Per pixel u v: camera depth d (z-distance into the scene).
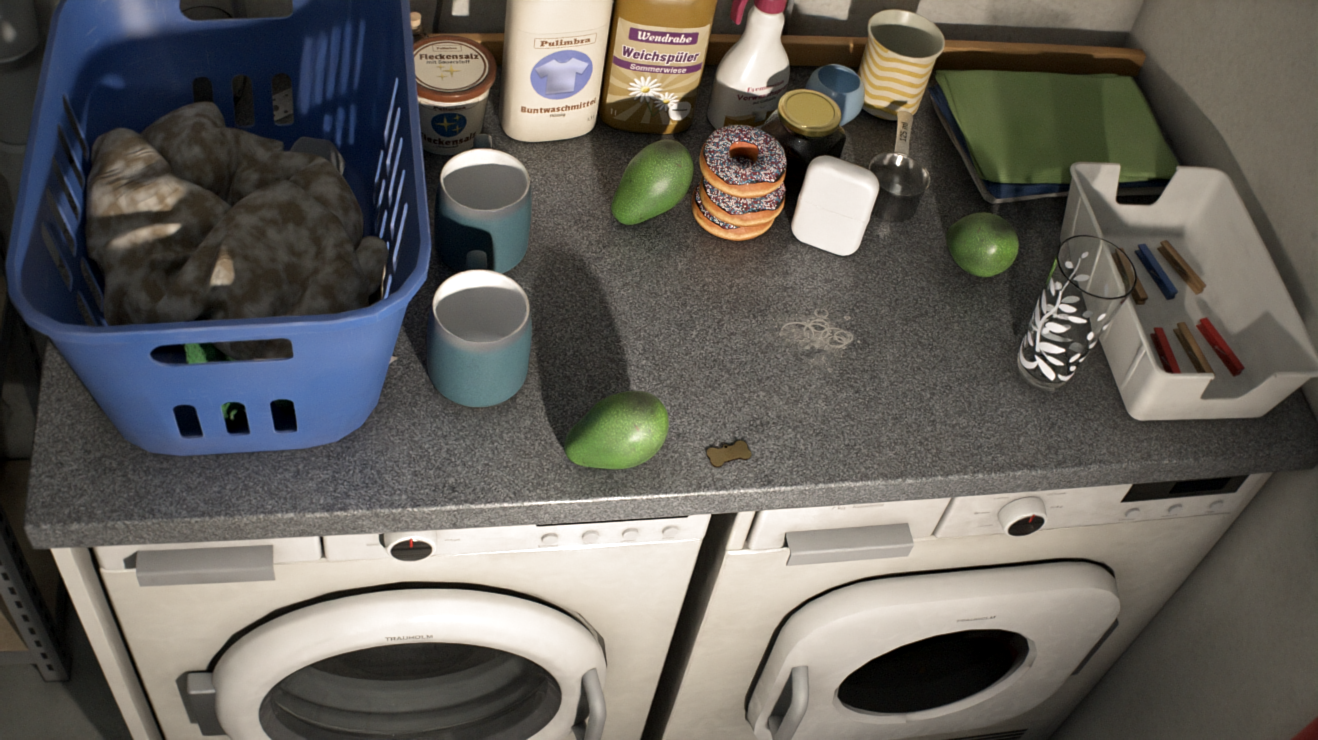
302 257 1.193
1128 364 1.344
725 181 1.373
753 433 1.285
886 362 1.360
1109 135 1.559
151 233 1.173
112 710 1.946
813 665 1.562
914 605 1.492
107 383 1.062
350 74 1.360
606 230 1.417
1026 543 1.502
